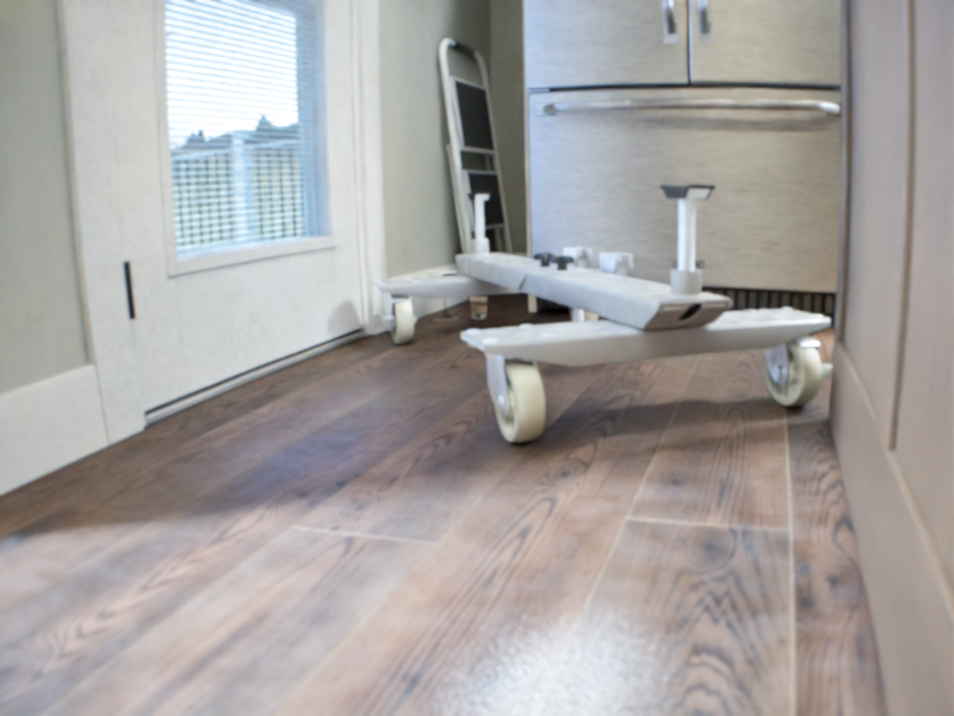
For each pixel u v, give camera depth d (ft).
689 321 3.873
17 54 3.035
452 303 8.625
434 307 8.160
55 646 1.999
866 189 2.945
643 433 3.948
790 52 6.265
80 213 3.520
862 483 2.641
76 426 3.661
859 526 2.635
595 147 6.945
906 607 1.695
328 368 5.595
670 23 6.328
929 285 1.756
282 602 2.324
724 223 6.885
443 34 7.792
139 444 3.907
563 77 6.806
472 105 8.349
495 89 9.318
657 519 2.918
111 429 3.909
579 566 2.562
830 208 6.611
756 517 2.915
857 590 2.344
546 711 1.826
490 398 4.658
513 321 7.425
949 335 1.545
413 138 7.404
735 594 2.356
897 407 2.129
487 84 8.877
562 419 4.210
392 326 6.214
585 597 2.363
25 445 3.325
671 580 2.456
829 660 1.987
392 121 6.939
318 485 3.300
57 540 2.712
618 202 7.054
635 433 3.950
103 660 1.953
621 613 2.268
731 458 3.564
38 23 3.115
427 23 7.386
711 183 6.802
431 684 1.931
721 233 6.919
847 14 3.295
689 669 1.982
